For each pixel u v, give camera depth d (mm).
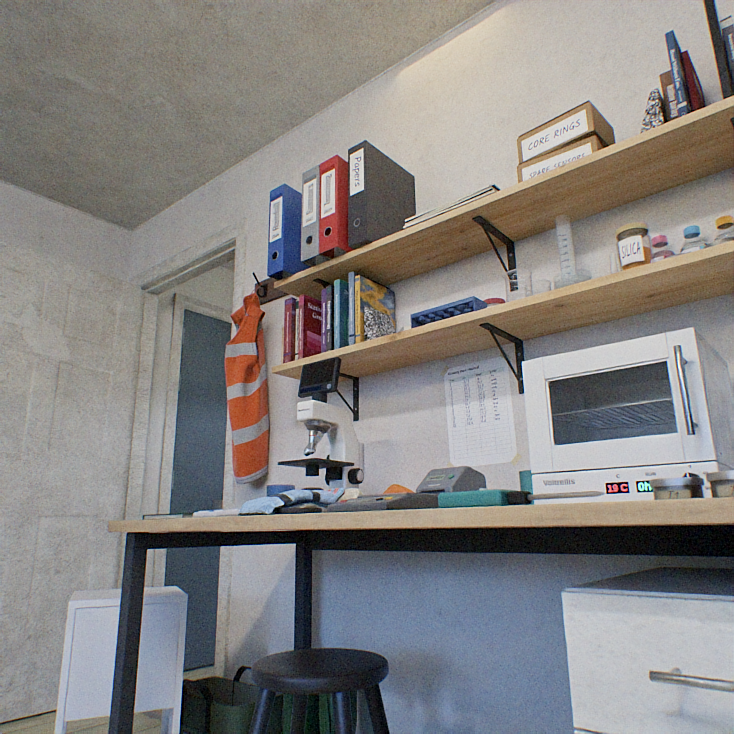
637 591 754
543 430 1139
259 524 1095
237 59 2130
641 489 1004
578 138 1415
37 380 2619
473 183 1830
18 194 2893
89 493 2715
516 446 1566
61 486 2622
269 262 1952
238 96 2312
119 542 2829
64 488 2631
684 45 1483
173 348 3396
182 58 2122
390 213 1832
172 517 1372
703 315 1333
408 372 1852
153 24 1978
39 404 2608
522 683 1436
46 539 2537
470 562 1588
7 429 2490
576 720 753
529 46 1793
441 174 1923
